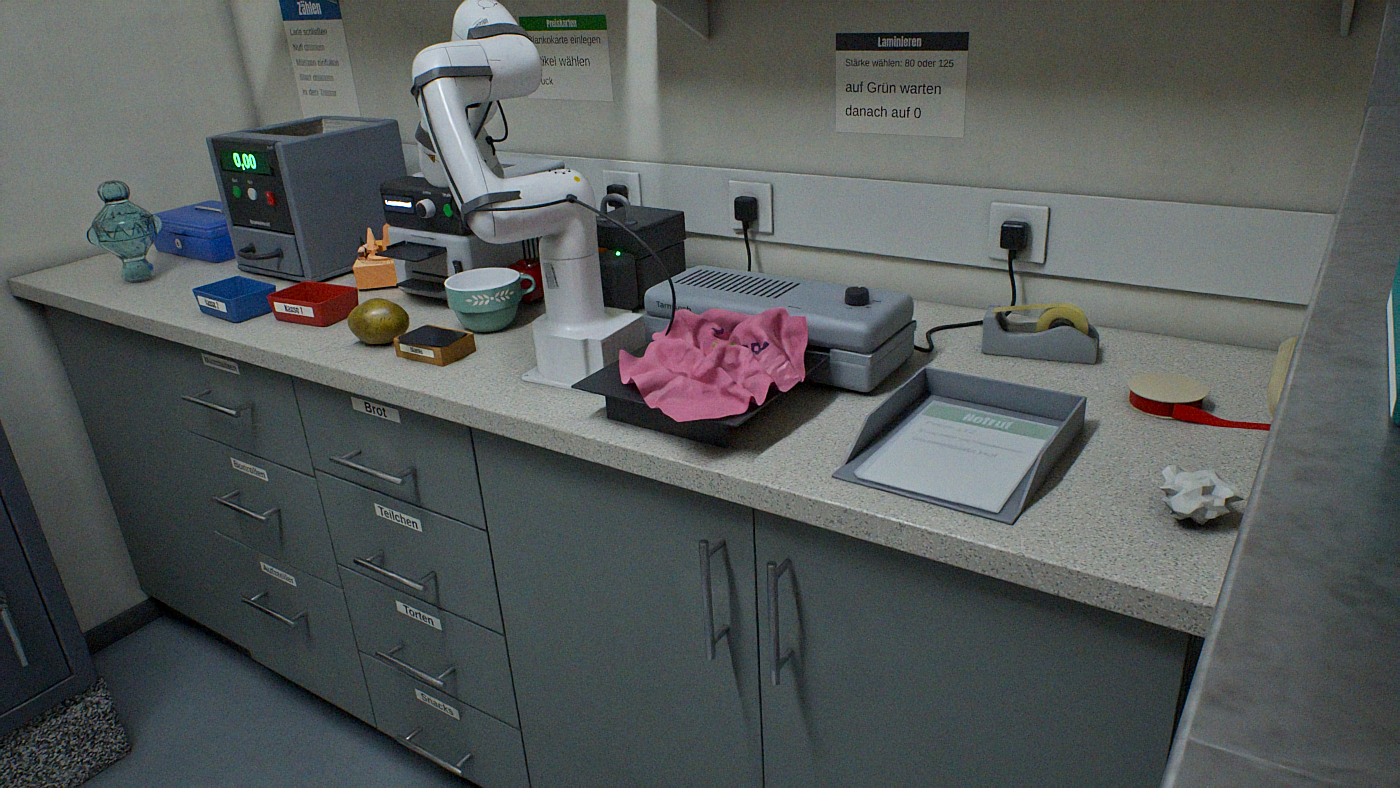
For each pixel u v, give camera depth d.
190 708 2.128
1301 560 0.183
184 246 2.084
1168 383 1.191
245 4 2.279
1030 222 1.426
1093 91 1.332
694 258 1.818
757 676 1.235
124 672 2.253
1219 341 1.360
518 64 1.288
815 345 1.273
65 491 2.206
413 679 1.746
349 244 1.900
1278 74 1.208
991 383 1.191
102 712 1.947
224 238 2.038
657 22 1.676
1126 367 1.298
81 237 2.137
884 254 1.586
